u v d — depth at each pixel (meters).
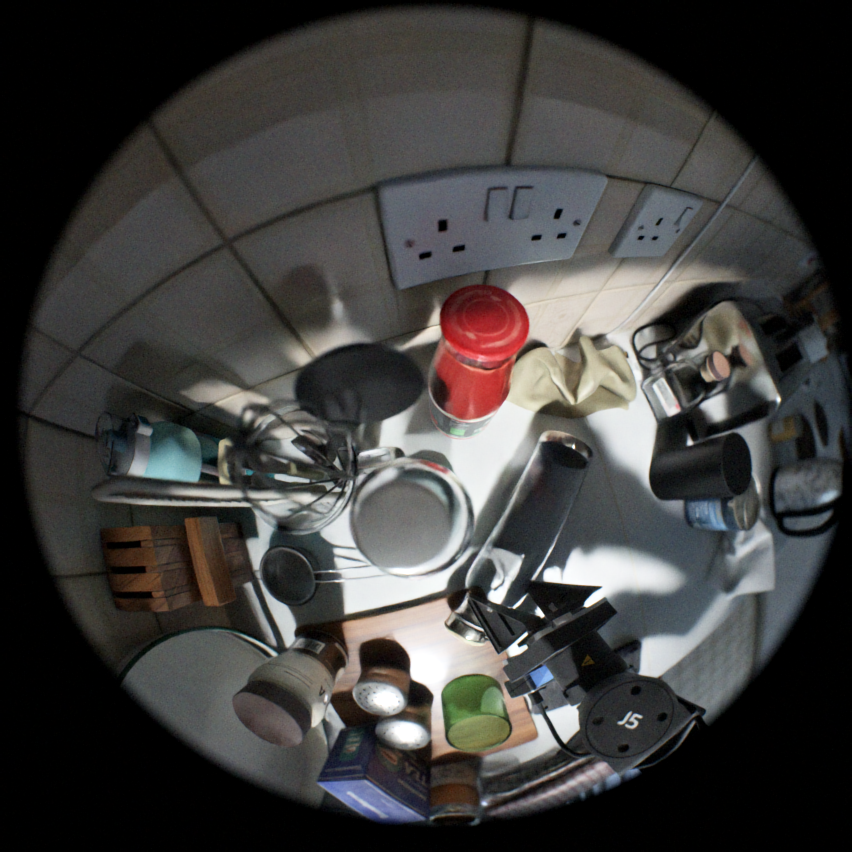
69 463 0.139
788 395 0.198
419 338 0.284
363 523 0.127
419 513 0.128
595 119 0.087
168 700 0.110
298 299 0.177
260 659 0.274
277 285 0.157
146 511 0.243
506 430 0.389
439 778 0.198
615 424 0.389
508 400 0.389
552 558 0.341
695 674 0.842
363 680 0.242
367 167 0.105
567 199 0.141
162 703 0.101
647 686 0.087
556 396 0.395
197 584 0.219
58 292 0.058
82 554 0.121
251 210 0.102
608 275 0.256
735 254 0.238
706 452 0.254
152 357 0.153
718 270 0.282
